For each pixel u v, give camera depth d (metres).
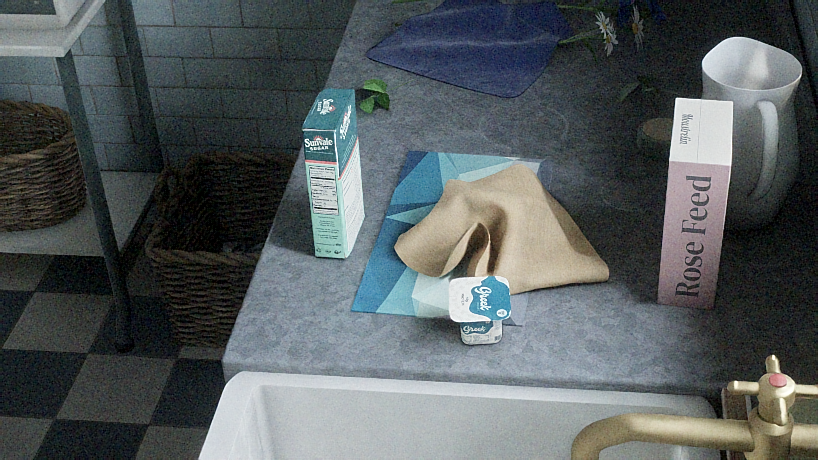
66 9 2.291
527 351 1.290
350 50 1.847
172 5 2.707
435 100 1.716
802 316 1.313
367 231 1.475
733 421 0.964
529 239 1.386
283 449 1.345
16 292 2.881
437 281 1.387
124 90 2.851
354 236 1.442
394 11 1.945
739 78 1.433
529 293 1.367
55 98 2.890
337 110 1.360
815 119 1.496
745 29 1.839
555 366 1.270
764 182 1.340
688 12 1.893
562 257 1.374
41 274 2.933
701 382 1.241
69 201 2.762
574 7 1.844
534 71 1.759
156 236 2.577
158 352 2.686
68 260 2.973
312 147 1.347
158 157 2.842
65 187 2.670
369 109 1.678
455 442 1.304
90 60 2.816
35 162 2.591
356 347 1.308
